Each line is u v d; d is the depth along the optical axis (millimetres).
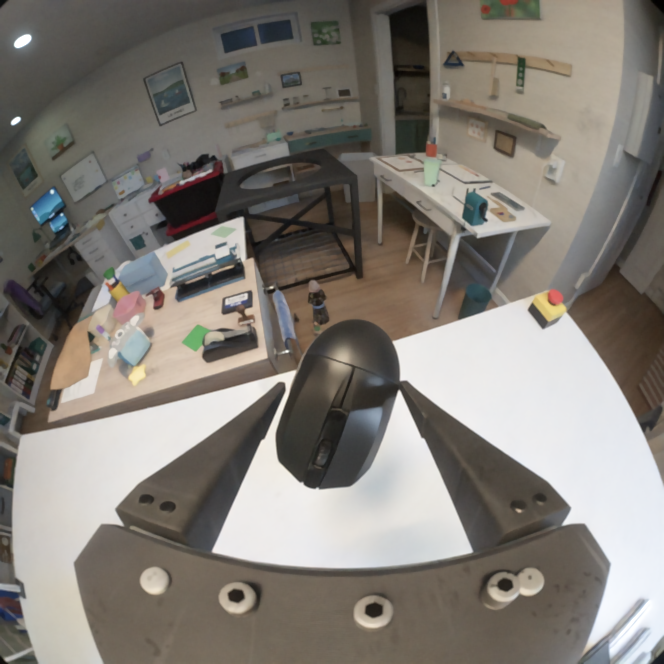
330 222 2225
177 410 492
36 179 1461
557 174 756
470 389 449
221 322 709
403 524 327
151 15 656
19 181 1310
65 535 287
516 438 374
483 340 509
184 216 2035
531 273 1196
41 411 1433
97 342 743
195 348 662
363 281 1842
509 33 488
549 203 900
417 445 404
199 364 628
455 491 67
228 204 1229
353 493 370
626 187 632
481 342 506
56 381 614
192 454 74
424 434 104
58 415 561
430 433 97
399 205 2514
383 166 1410
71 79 858
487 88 859
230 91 1859
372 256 2008
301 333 1622
